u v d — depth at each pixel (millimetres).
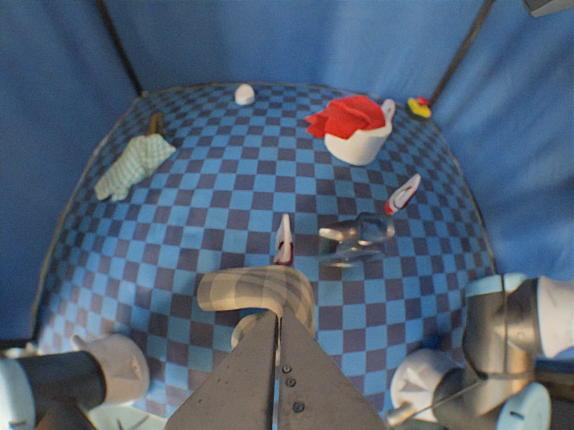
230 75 546
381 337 257
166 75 501
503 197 313
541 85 149
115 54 357
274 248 319
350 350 249
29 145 182
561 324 52
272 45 456
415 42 368
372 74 517
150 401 177
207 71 528
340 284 298
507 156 283
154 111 490
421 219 363
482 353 112
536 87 162
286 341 89
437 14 268
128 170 339
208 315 262
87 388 98
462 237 350
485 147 350
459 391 107
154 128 428
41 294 210
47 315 195
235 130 444
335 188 381
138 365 189
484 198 376
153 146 386
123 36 331
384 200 377
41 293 211
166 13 311
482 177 375
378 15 329
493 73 261
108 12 235
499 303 120
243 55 479
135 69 454
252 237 325
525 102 201
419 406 153
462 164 448
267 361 74
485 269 314
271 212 348
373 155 397
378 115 336
